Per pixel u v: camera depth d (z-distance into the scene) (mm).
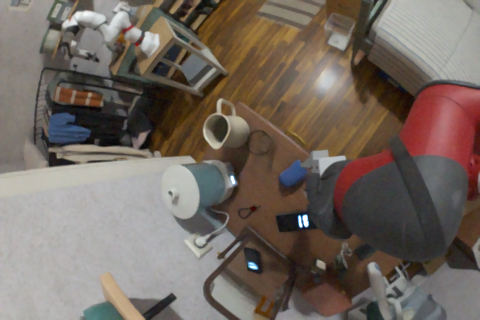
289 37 1280
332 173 189
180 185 457
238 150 626
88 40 895
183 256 472
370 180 110
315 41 1193
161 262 405
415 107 102
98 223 352
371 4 419
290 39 1281
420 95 102
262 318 337
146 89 1706
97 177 470
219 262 537
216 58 1606
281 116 1403
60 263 183
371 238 101
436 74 446
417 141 83
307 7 1147
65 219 271
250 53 1451
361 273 466
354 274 478
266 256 550
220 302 336
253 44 1428
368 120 1111
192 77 1445
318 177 249
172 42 889
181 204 464
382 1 534
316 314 511
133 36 764
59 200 286
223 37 1550
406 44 500
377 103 1059
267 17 1327
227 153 646
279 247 594
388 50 617
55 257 181
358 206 116
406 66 594
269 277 476
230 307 335
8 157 544
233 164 640
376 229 93
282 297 425
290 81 1337
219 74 1606
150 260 387
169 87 1902
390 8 493
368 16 513
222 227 646
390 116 1023
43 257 151
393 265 410
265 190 598
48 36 398
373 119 1092
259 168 600
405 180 76
